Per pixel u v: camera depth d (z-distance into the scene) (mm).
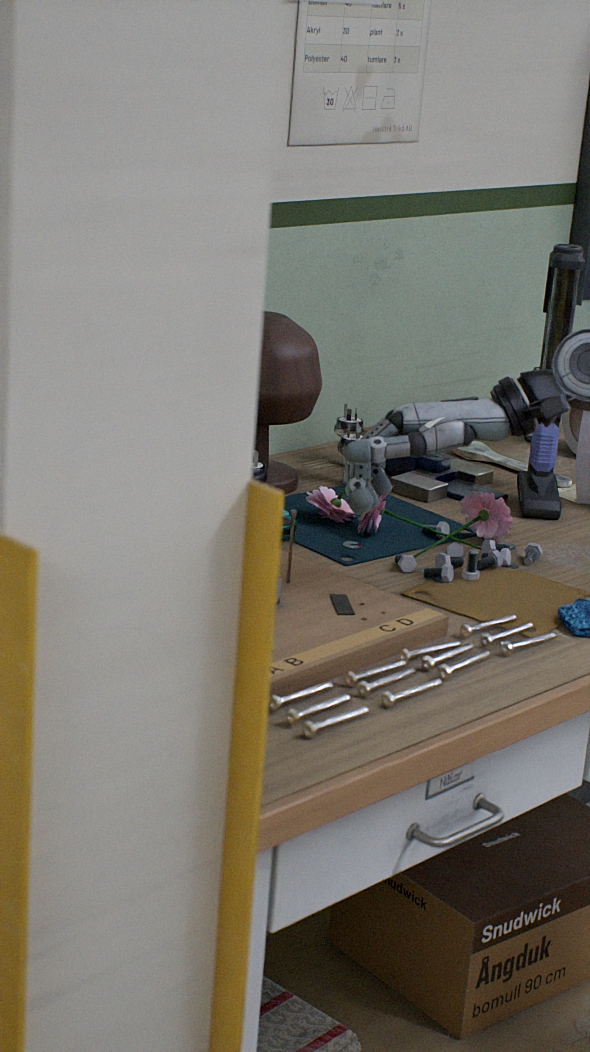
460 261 2569
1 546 994
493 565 1996
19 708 1011
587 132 2689
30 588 982
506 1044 2261
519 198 2628
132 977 1189
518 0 2495
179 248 1029
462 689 1665
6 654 1011
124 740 1116
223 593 1144
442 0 2379
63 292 975
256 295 1087
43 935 1113
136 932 1178
